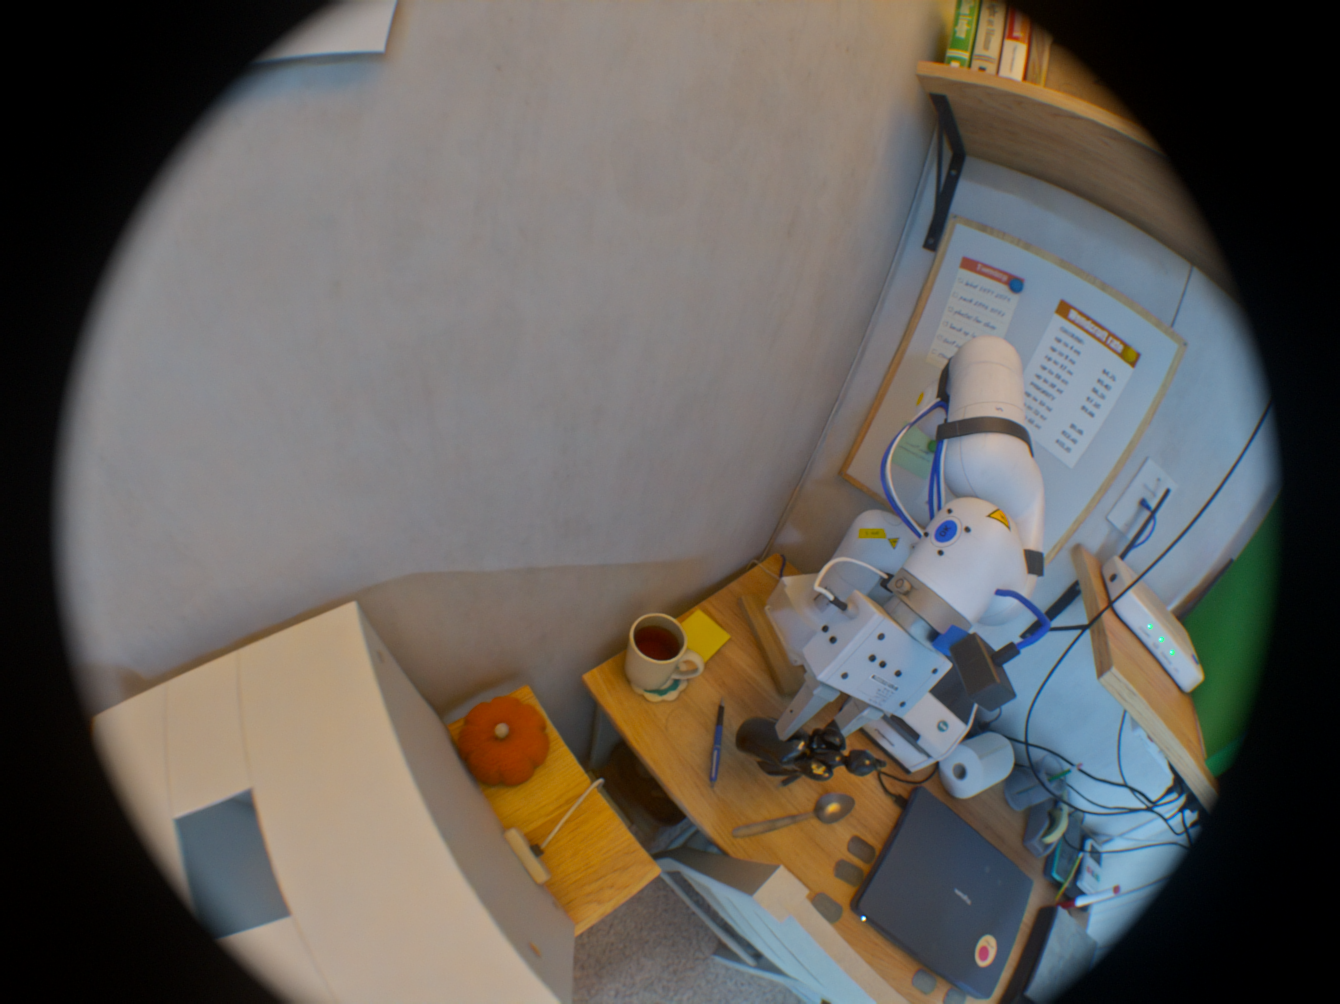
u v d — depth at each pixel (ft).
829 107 0.658
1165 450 0.746
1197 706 0.387
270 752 0.353
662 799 2.745
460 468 0.750
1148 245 0.497
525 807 1.031
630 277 0.735
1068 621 1.283
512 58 0.292
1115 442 0.933
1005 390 0.802
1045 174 0.696
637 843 1.015
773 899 0.611
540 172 0.471
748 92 0.535
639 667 1.544
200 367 0.272
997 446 0.750
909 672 0.831
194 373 0.268
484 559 0.956
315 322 0.389
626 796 2.739
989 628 1.667
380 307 0.453
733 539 2.147
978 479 0.793
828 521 2.362
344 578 0.671
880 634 0.774
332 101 0.188
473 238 0.484
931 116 0.876
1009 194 0.912
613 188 0.569
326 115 0.198
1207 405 0.507
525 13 0.233
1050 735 1.383
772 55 0.473
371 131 0.262
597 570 1.375
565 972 0.347
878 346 1.750
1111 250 0.662
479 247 0.501
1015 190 0.880
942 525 0.785
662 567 1.734
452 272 0.500
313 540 0.574
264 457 0.428
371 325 0.460
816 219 0.958
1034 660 1.462
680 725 1.584
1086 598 0.876
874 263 1.347
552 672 1.641
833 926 0.908
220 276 0.232
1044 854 0.957
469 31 0.219
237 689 0.393
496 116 0.358
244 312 0.292
